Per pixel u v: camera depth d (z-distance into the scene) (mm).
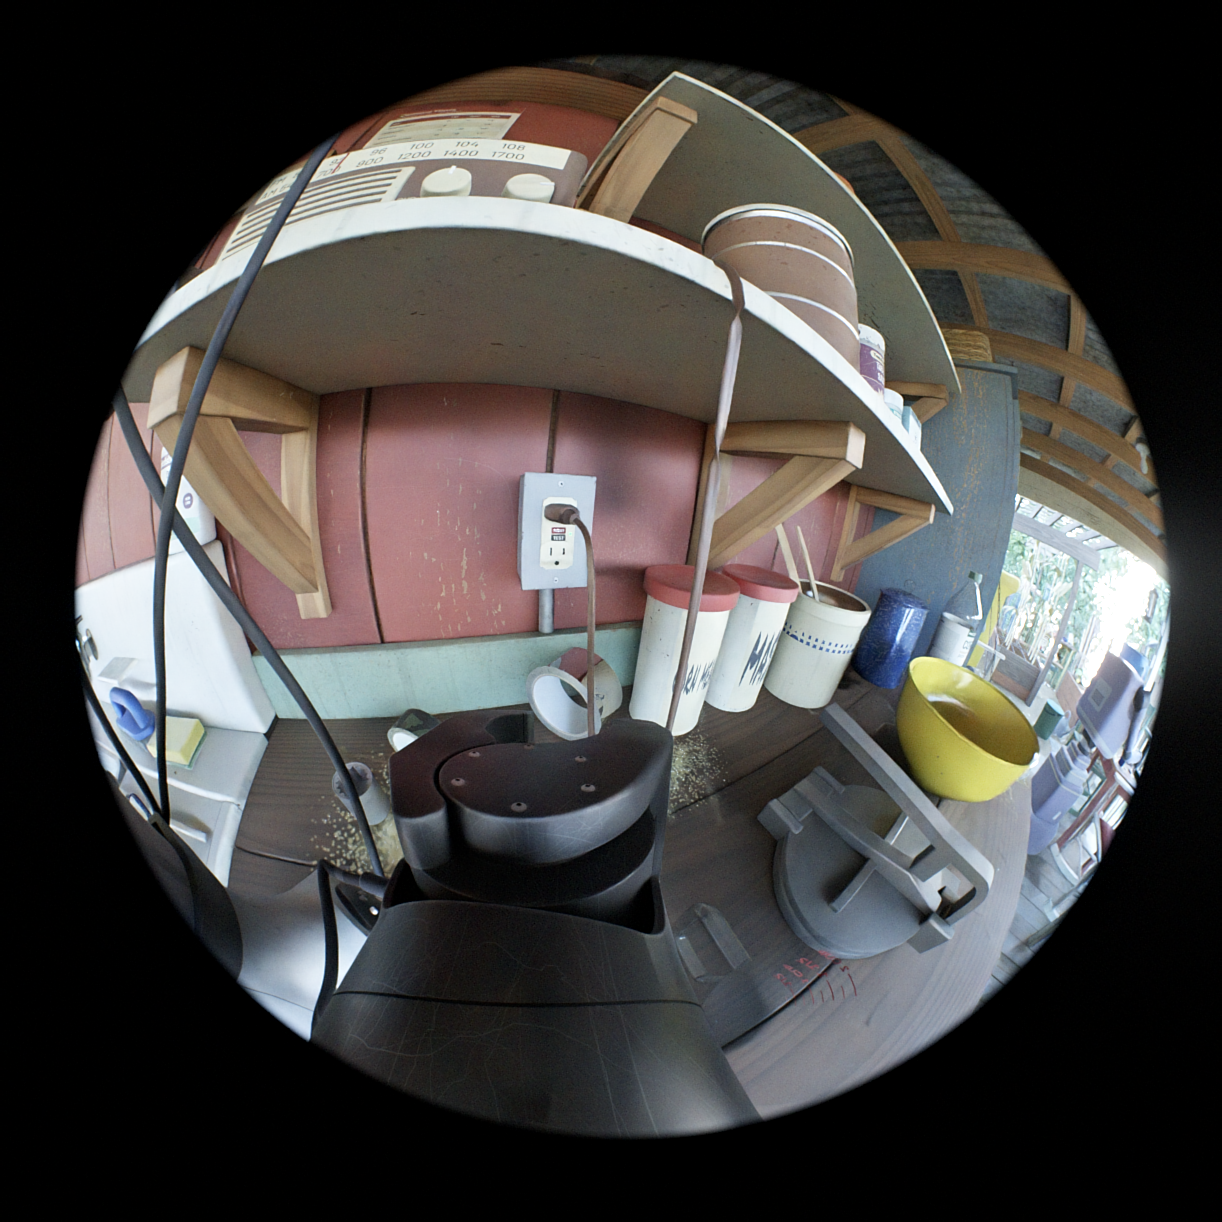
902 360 338
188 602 101
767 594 343
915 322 212
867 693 459
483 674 346
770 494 299
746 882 182
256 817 102
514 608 356
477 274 74
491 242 55
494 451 281
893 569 627
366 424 216
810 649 396
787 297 129
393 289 67
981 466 350
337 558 241
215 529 130
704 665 330
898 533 481
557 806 52
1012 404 211
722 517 370
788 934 125
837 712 218
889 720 380
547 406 284
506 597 347
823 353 120
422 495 265
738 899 166
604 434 322
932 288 398
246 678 176
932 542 515
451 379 220
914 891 95
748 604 362
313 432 175
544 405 282
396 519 261
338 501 222
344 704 272
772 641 377
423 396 225
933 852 98
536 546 290
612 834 57
